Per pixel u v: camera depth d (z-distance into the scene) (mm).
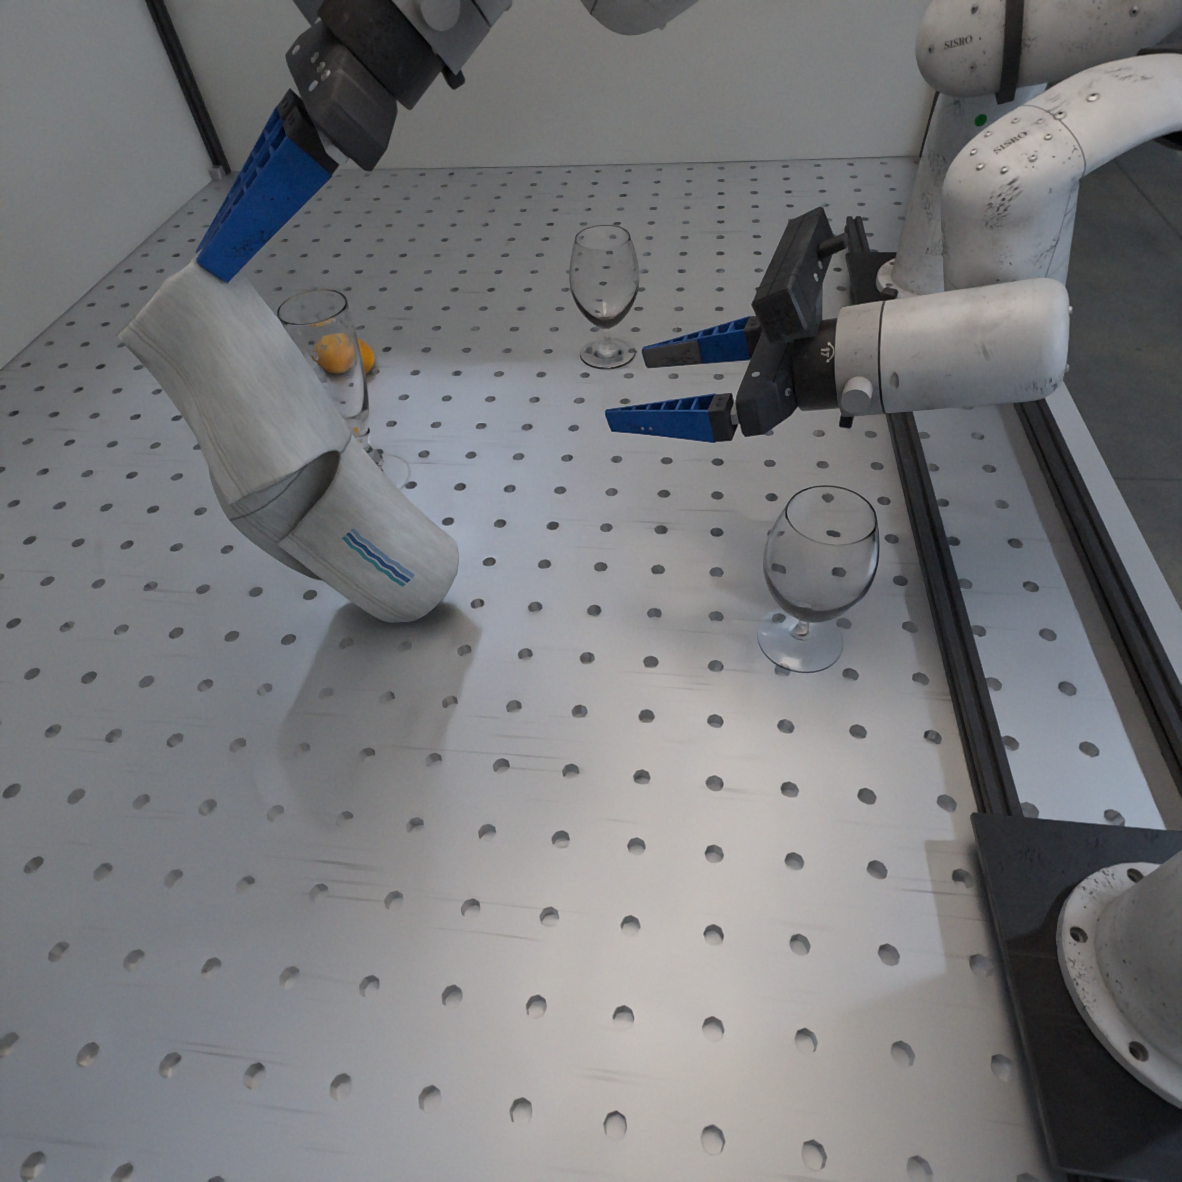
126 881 513
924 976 444
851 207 1126
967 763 527
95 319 1043
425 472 781
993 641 596
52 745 589
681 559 676
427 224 1184
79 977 474
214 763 568
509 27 1168
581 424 818
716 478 745
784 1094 410
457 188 1272
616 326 948
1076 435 757
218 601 678
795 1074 416
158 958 478
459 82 412
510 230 1151
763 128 1228
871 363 493
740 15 1123
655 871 493
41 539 749
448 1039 438
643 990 448
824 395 524
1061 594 623
